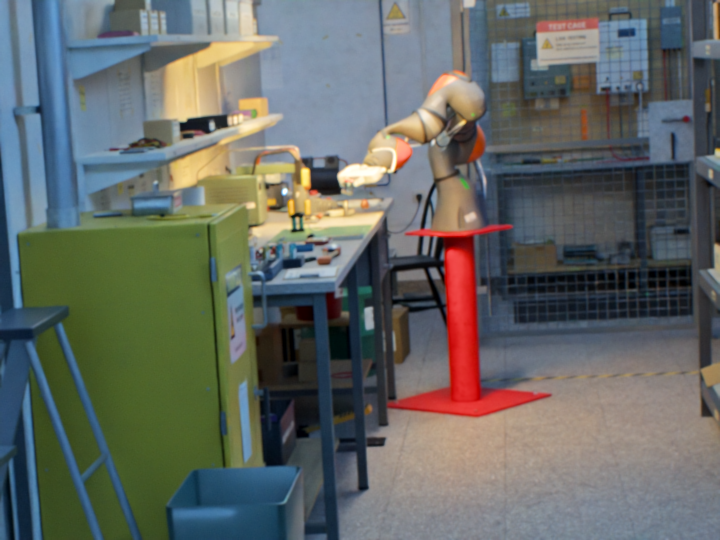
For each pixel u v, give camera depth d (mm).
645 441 7306
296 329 9542
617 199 11832
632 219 11838
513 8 11670
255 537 4360
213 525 4371
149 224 4904
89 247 4903
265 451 6346
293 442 6664
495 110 11793
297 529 4574
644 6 11539
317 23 11960
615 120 11681
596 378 8714
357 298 6712
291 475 4723
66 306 4736
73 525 5038
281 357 8432
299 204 7900
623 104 11616
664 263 11343
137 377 4940
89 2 5918
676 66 11566
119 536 5022
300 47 12003
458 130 7881
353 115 12019
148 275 4889
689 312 10504
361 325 9083
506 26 11696
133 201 5177
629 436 7417
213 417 4924
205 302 4876
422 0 11812
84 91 5793
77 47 5594
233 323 5076
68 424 4993
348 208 8037
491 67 11753
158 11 5942
